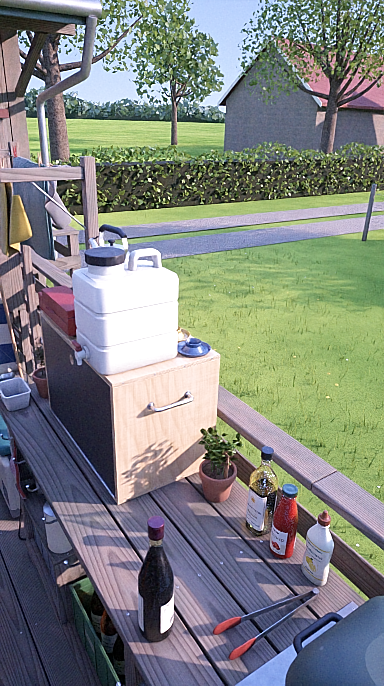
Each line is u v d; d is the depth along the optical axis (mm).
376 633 781
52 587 1912
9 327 3119
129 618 1086
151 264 1345
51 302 1527
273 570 1218
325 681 728
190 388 1388
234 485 1490
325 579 1167
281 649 1032
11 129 4330
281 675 982
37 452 1608
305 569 1190
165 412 1369
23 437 1680
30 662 1796
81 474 1516
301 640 882
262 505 1255
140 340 1276
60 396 1677
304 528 1448
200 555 1251
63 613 1754
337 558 1353
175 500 1424
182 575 1192
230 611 1108
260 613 1094
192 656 1013
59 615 1766
